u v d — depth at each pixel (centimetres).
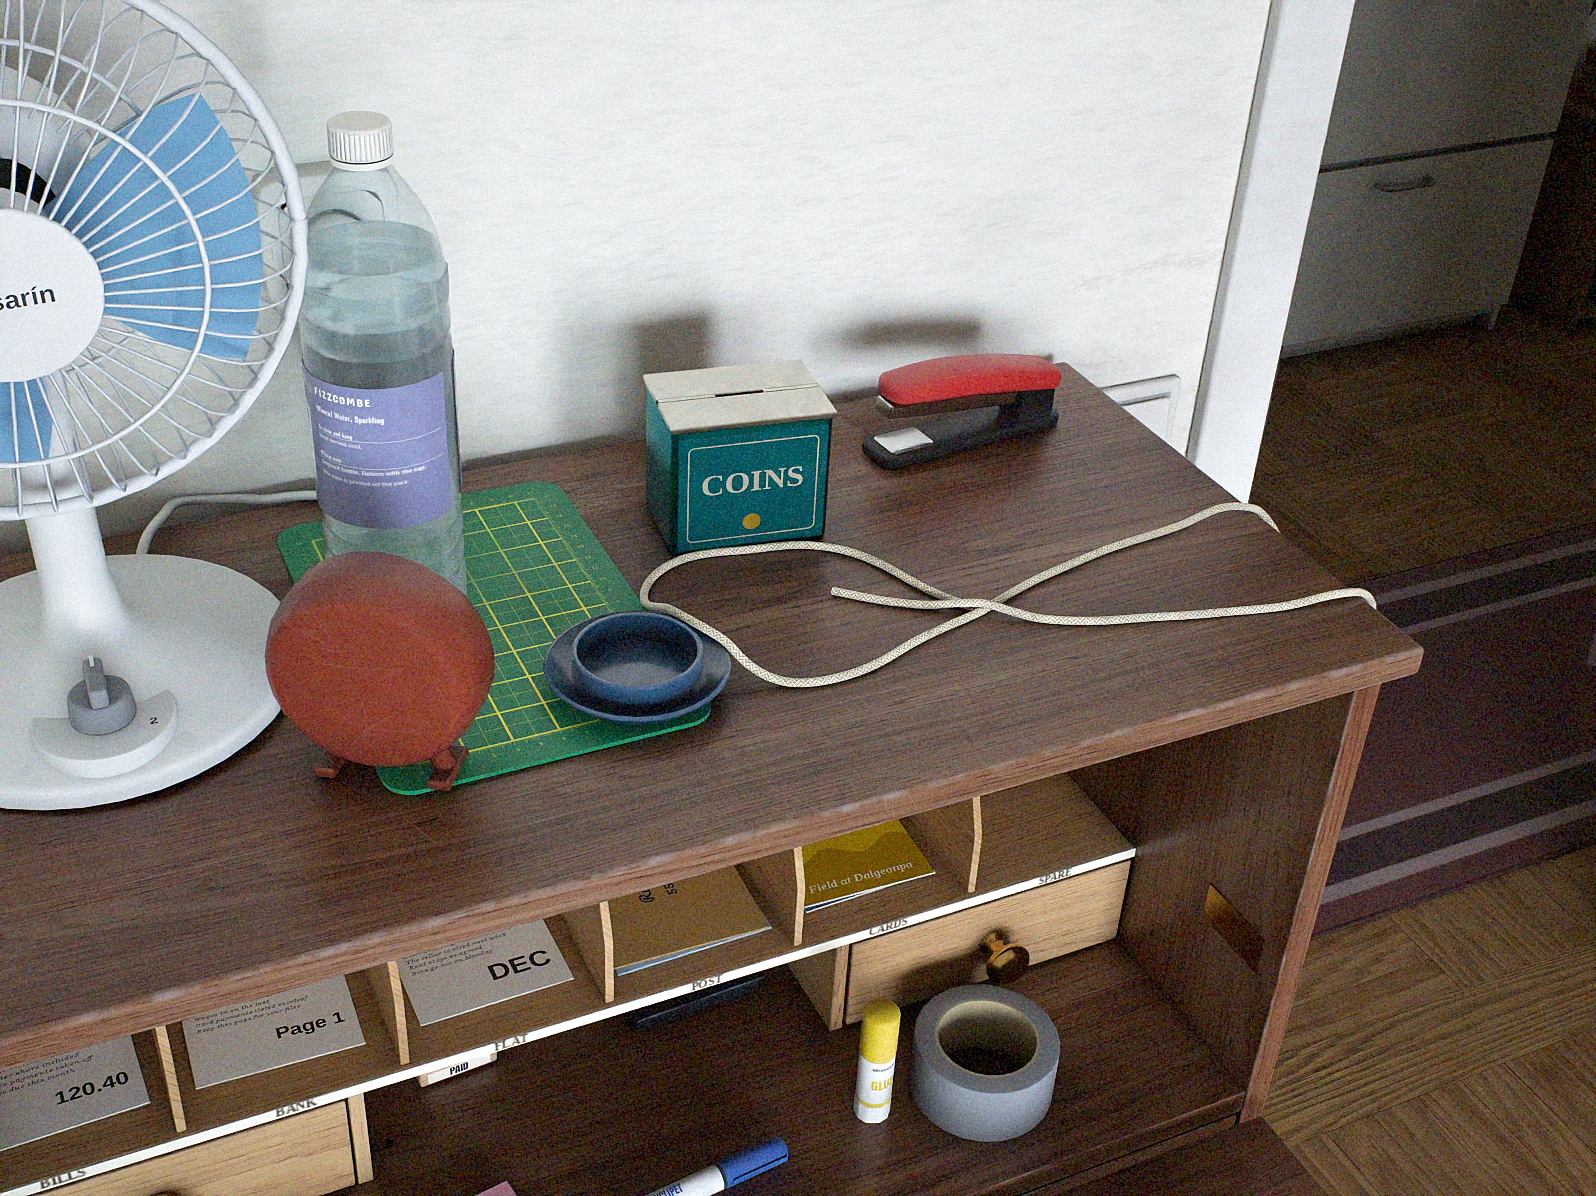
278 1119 114.2
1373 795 275.4
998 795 141.4
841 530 116.7
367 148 90.7
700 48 114.1
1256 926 125.0
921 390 121.2
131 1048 116.7
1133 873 138.2
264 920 86.0
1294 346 390.3
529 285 117.6
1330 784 114.7
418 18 105.7
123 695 92.5
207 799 92.8
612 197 116.9
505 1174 121.6
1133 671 105.5
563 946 126.1
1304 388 386.0
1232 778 124.0
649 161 116.6
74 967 83.0
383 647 88.3
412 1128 124.3
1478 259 397.6
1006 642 107.3
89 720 91.8
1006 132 127.1
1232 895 126.9
